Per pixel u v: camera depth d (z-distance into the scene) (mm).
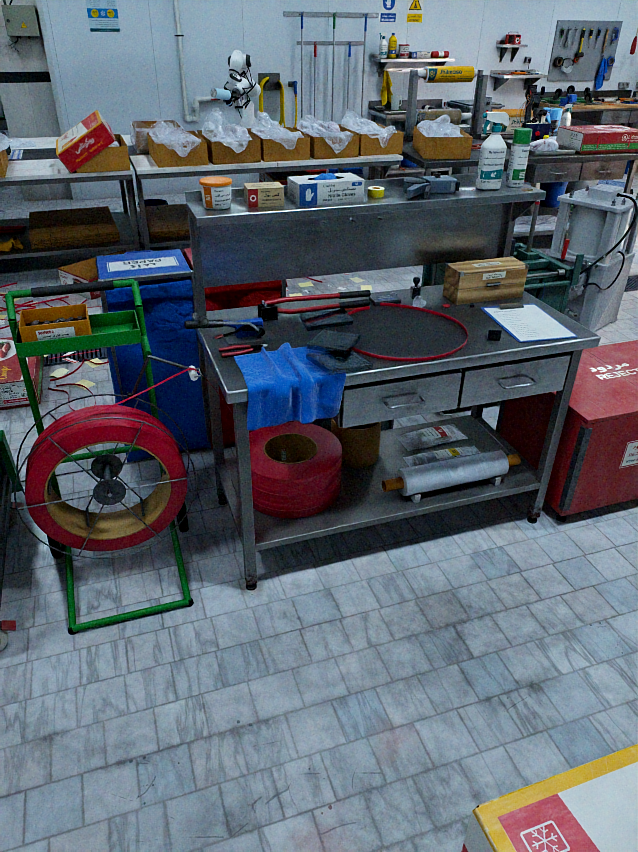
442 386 2196
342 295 2420
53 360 4011
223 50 7123
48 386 3732
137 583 2451
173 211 6001
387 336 2254
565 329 2310
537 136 5774
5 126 11703
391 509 2492
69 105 6930
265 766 1860
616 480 2697
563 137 5646
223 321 2131
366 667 2147
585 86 8698
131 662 2153
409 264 2573
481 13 7786
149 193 7644
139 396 2971
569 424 2557
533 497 2710
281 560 2563
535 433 2782
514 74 8099
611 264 4174
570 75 8534
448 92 8152
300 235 2367
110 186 7470
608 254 4122
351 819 1740
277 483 2352
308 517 2447
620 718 2000
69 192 7457
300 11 7165
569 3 8059
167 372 2987
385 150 5350
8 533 2678
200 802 1773
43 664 2143
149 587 2435
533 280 3234
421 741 1930
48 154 5217
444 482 2524
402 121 8156
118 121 7155
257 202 2141
